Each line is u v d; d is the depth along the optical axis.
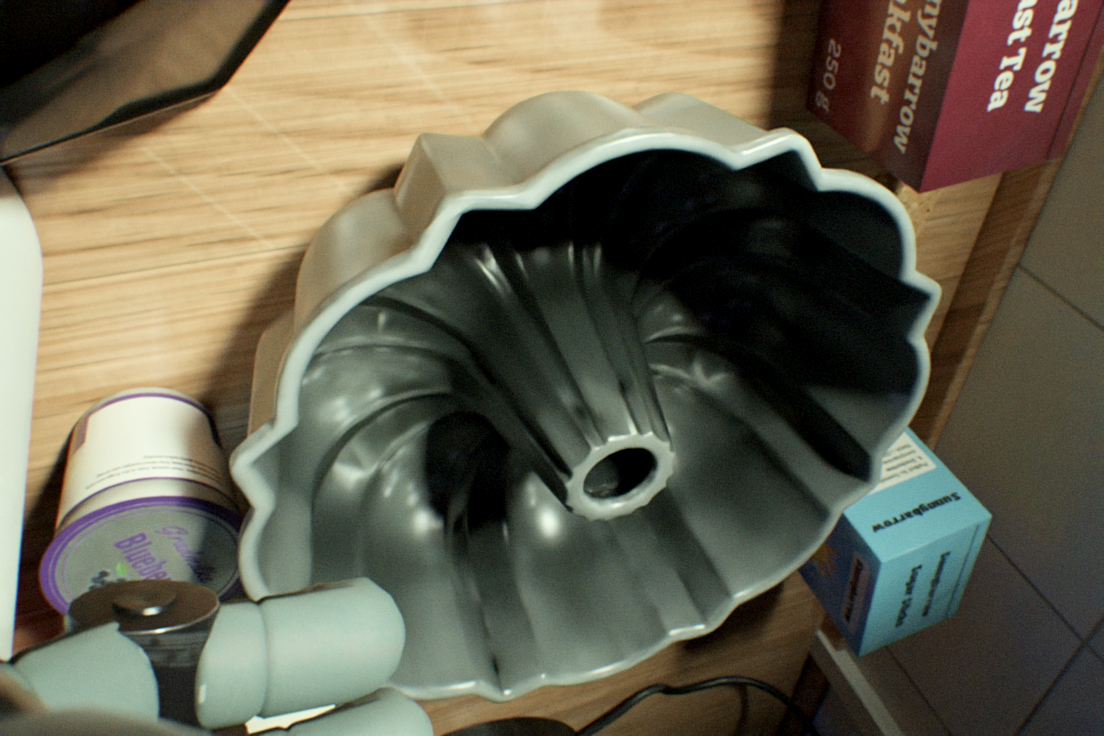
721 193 0.366
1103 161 0.402
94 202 0.292
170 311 0.326
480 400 0.359
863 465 0.382
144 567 0.307
